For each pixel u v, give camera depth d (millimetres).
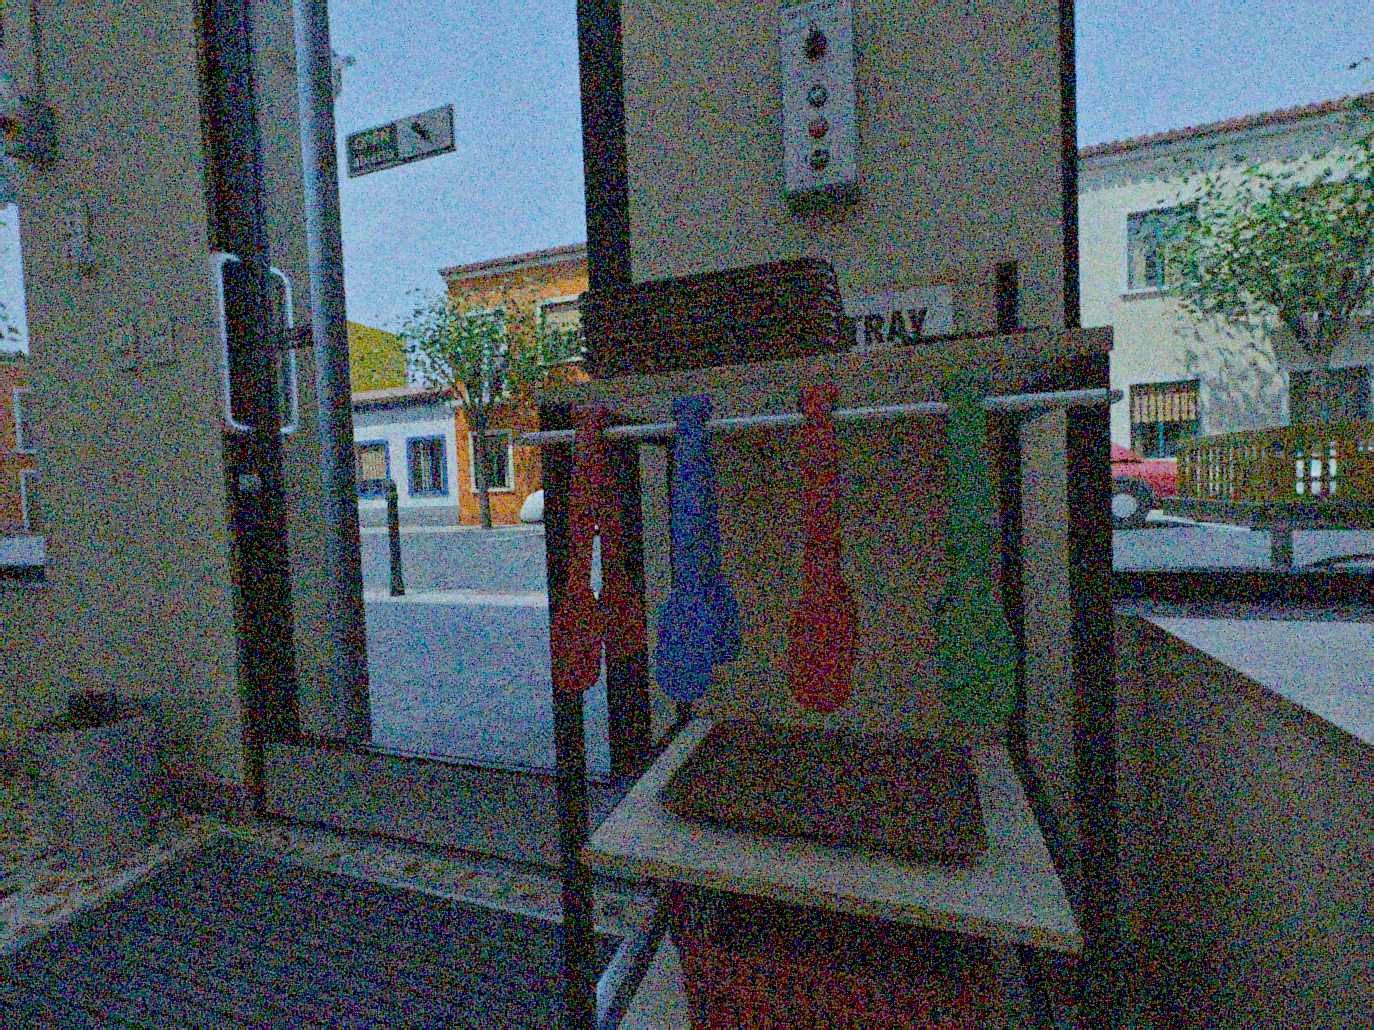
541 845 1195
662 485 1050
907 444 889
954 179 881
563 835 665
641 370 624
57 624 1630
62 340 1566
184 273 1408
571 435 570
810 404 493
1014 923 525
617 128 1074
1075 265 924
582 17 1085
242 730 1423
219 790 1453
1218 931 637
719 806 731
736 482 975
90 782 1264
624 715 1124
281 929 1061
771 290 572
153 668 1510
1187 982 712
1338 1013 461
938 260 893
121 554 1530
